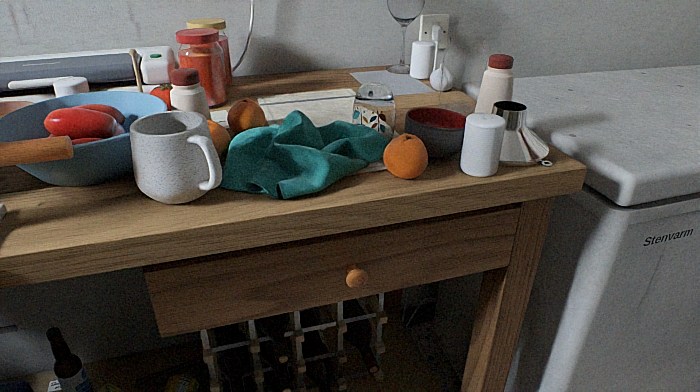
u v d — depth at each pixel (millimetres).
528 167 647
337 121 692
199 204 551
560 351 905
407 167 588
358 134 668
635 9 1274
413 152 586
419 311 1569
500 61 735
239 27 988
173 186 518
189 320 596
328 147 623
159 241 504
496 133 588
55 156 473
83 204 548
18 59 844
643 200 724
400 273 670
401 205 582
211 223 516
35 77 769
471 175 622
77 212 532
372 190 585
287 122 641
